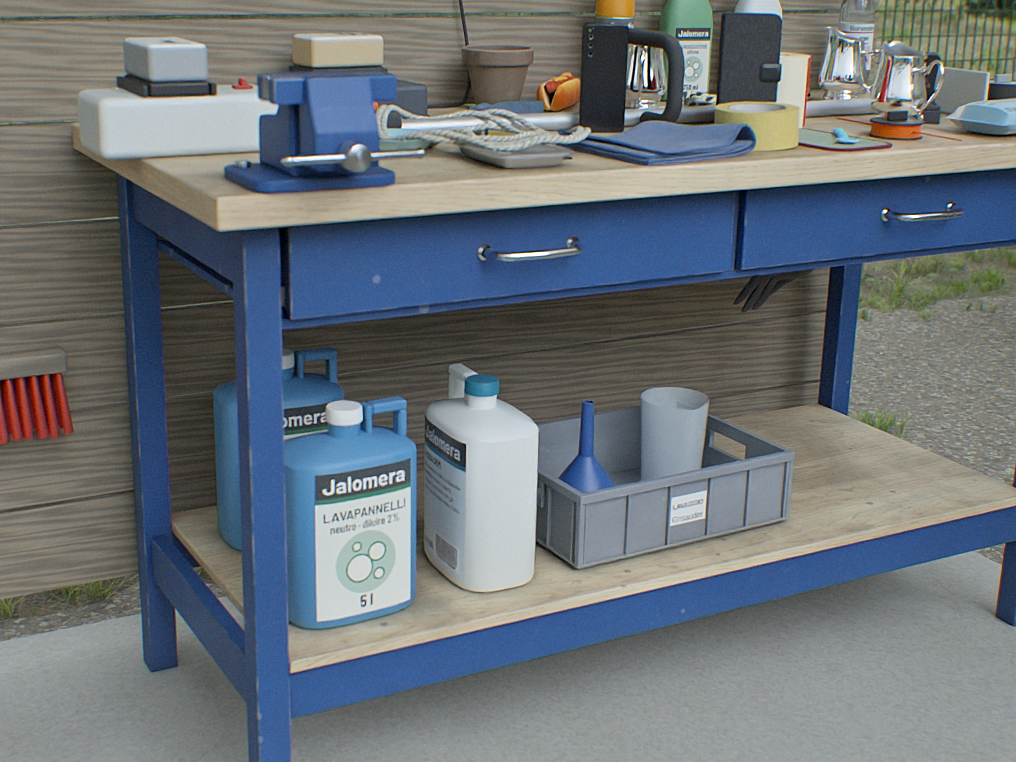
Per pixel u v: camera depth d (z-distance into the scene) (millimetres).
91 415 2265
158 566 2225
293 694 1867
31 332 2185
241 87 1892
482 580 2034
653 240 1934
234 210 1584
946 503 2408
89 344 2233
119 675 2299
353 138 1571
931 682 2337
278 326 1709
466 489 2003
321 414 2137
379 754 2098
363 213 1659
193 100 1816
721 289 2802
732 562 2168
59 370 2145
